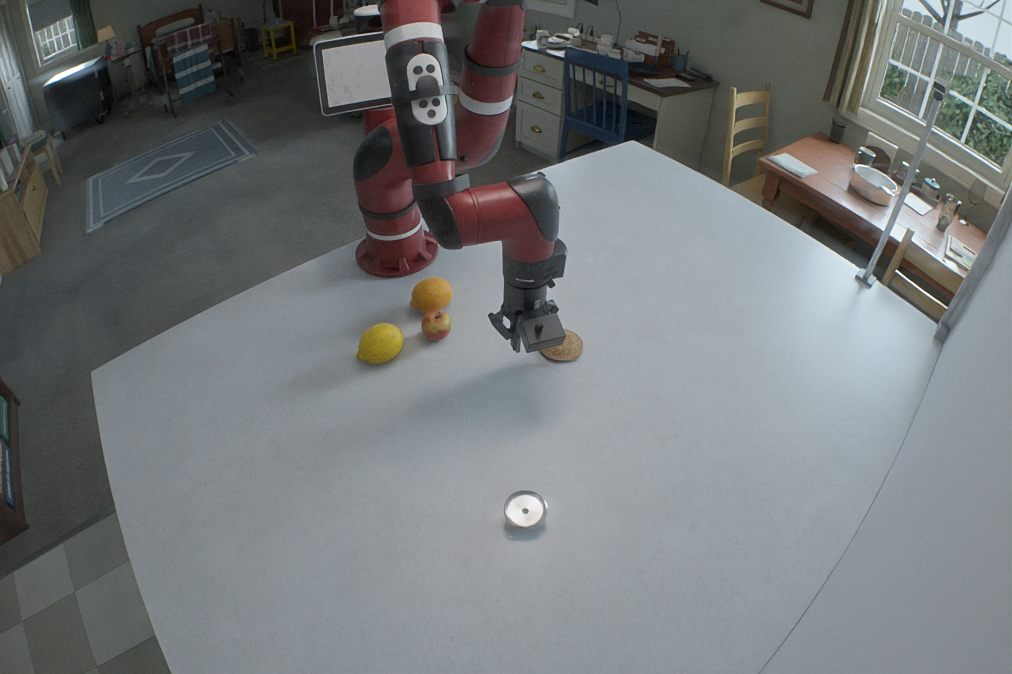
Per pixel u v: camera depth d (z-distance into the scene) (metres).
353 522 0.793
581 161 1.695
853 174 1.761
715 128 2.823
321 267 1.260
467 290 1.202
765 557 0.744
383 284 1.214
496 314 0.933
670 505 0.823
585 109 2.677
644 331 1.118
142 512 0.761
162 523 0.752
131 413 0.915
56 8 4.038
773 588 0.703
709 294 1.215
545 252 0.819
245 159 3.450
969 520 0.318
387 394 0.983
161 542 0.726
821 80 2.136
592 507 0.824
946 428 0.599
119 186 3.303
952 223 1.678
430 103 0.683
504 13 0.743
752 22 2.265
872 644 0.336
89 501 1.500
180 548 0.724
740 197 1.582
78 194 3.301
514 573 0.742
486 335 1.100
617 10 2.897
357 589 0.712
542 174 0.794
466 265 1.268
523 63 3.006
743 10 2.264
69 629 1.136
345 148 3.496
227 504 0.795
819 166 1.883
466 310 1.154
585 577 0.737
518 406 0.971
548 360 1.053
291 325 1.111
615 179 1.612
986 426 0.417
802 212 2.173
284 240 2.670
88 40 4.566
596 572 0.742
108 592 1.270
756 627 0.659
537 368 1.038
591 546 0.774
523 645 0.660
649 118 2.838
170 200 3.070
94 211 3.044
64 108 4.183
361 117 3.936
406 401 0.973
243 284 2.404
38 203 2.858
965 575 0.259
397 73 0.678
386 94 0.993
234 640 0.628
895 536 0.516
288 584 0.706
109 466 0.818
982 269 0.959
